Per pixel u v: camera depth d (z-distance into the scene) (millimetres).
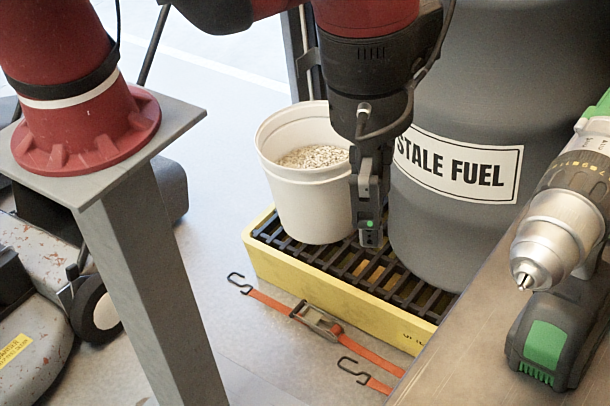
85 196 849
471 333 621
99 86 866
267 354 1679
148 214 1046
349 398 1565
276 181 1608
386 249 1694
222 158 2292
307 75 2204
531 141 1252
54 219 2024
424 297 1735
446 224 1441
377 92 547
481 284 662
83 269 1687
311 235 1704
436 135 1305
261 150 1680
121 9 3252
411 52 540
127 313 1180
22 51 791
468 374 589
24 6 739
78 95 851
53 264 1709
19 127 964
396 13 504
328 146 1790
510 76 1162
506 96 1189
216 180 2208
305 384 1604
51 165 884
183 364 1259
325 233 1695
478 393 575
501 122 1222
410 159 1404
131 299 1125
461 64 1176
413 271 1615
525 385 576
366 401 1554
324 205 1619
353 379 1601
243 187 2167
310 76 2201
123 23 3136
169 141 928
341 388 1586
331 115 593
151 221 1057
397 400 578
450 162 1326
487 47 1136
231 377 1626
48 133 881
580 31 1118
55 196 856
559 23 1097
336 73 546
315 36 2094
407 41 528
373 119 567
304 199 1606
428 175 1385
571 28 1108
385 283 1643
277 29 2940
